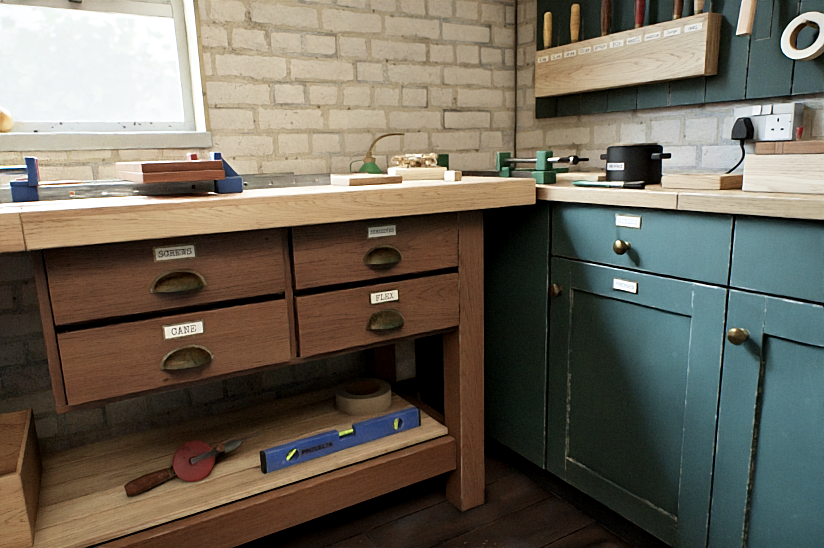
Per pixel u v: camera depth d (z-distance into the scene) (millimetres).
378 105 1990
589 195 1372
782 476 1100
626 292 1343
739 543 1184
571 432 1567
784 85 1432
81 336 1080
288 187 1338
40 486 1404
